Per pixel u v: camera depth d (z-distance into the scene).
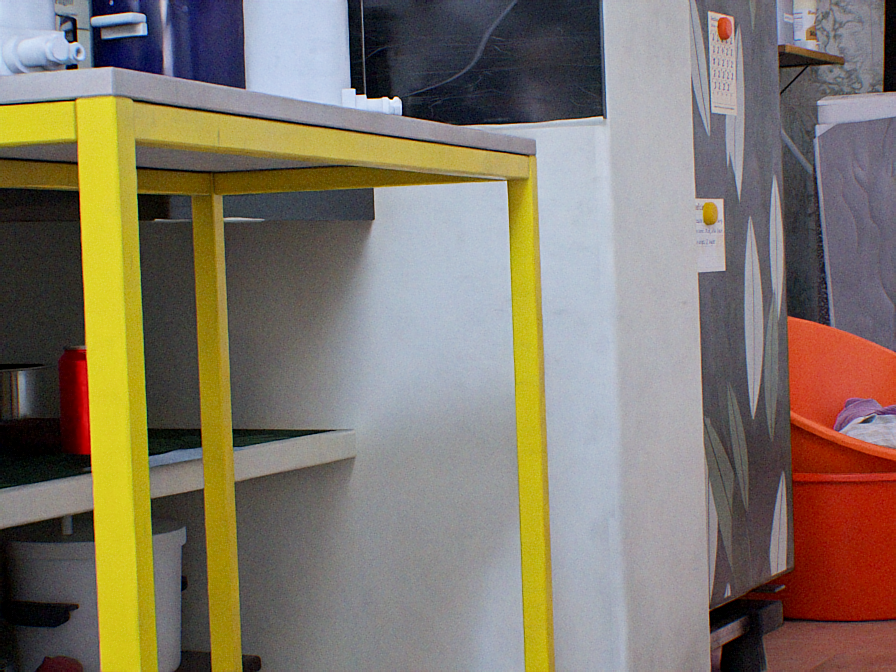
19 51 1.285
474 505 2.403
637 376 2.361
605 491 2.323
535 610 1.981
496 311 2.377
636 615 2.348
